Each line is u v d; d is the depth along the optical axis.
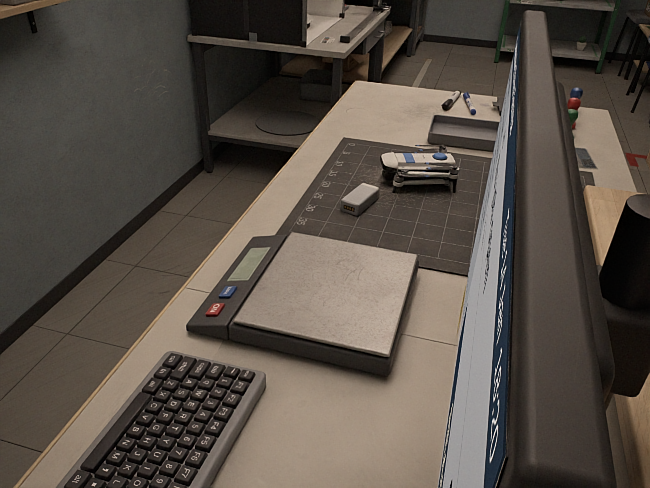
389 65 5.105
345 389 0.678
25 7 1.663
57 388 1.863
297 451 0.604
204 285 0.838
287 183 1.118
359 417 0.644
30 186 1.980
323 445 0.611
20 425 1.736
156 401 0.628
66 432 0.615
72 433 0.614
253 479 0.574
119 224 2.537
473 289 0.437
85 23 2.097
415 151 1.255
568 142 0.347
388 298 0.761
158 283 2.347
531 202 0.205
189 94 2.929
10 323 2.005
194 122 3.035
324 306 0.743
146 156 2.648
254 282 0.796
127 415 0.611
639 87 4.785
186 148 3.002
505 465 0.127
